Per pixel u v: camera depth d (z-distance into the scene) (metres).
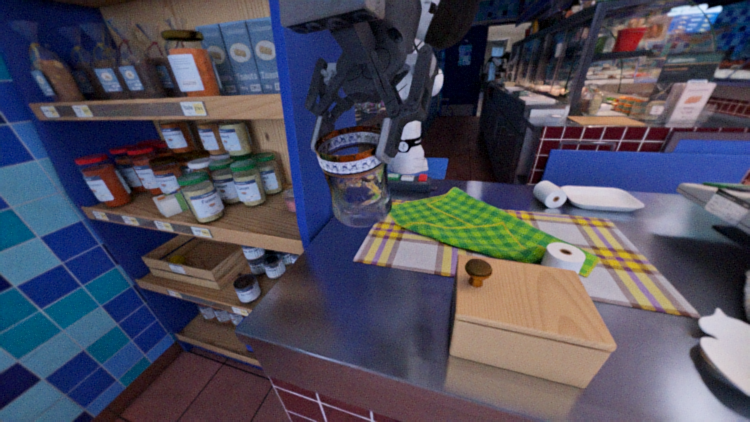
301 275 0.457
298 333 0.354
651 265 0.432
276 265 0.964
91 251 0.899
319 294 0.415
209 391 1.101
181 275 0.976
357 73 0.249
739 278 0.399
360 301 0.398
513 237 0.517
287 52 0.446
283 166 0.935
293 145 0.505
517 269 0.330
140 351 1.084
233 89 0.678
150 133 1.011
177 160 0.958
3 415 0.747
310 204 0.575
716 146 1.291
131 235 0.986
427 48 0.215
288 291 0.424
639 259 0.447
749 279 0.380
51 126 0.761
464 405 0.279
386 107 0.227
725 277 0.403
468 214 0.609
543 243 0.494
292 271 0.467
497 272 0.327
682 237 0.497
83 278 0.886
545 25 2.627
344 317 0.373
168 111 0.575
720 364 0.280
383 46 0.238
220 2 0.710
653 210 0.590
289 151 0.513
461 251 0.491
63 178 0.796
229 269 1.047
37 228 0.774
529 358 0.276
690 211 0.578
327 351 0.328
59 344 0.845
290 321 0.372
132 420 1.018
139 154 0.938
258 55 0.617
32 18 0.705
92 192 0.865
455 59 6.397
